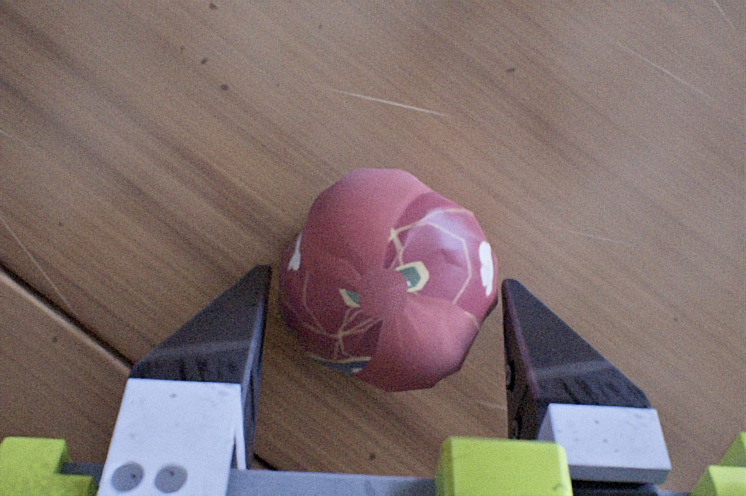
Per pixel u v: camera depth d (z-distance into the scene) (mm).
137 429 166
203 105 247
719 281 243
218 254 251
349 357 217
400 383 222
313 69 244
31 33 247
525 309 224
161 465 161
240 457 186
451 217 215
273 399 255
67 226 253
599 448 172
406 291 208
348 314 211
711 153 239
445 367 222
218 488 158
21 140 251
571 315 247
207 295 253
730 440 248
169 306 254
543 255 245
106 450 260
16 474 170
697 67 237
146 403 171
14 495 166
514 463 156
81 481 170
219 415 170
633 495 176
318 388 254
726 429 248
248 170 248
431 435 253
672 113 239
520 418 206
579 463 169
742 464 169
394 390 225
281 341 253
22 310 257
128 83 247
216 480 160
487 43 240
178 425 167
